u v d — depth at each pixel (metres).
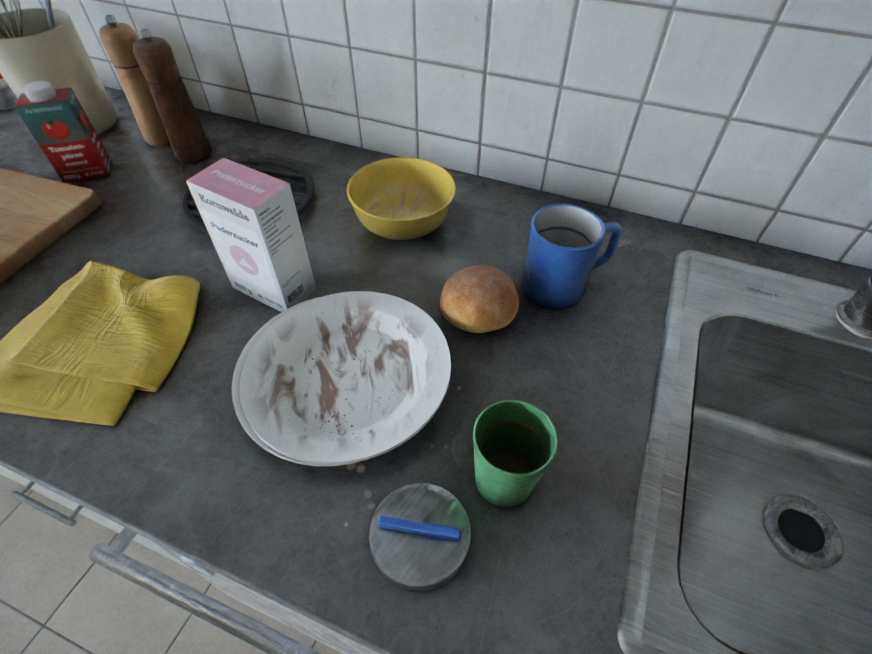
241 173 0.499
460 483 0.452
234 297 0.596
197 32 0.773
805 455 0.670
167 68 0.679
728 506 0.625
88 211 0.687
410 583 0.384
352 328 0.554
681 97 0.583
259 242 0.496
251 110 0.844
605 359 0.544
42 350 0.524
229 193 0.477
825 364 0.590
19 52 0.706
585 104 0.630
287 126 0.839
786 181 0.605
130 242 0.656
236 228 0.501
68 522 0.951
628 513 0.437
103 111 0.821
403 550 0.398
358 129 0.789
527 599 0.392
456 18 0.615
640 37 0.556
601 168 0.683
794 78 0.530
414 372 0.511
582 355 0.547
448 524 0.412
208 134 0.834
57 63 0.736
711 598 0.558
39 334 0.537
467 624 0.381
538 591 0.396
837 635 0.537
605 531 0.427
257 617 1.178
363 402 0.491
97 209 0.700
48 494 1.139
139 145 0.809
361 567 0.405
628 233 0.683
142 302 0.563
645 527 0.425
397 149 0.788
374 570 0.404
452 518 0.415
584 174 0.698
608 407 0.506
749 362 0.630
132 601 1.196
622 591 0.397
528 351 0.550
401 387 0.502
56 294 0.583
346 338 0.545
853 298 0.572
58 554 1.261
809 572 0.577
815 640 0.533
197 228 0.659
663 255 0.655
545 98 0.643
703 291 0.610
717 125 0.590
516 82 0.643
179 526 0.424
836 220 0.616
